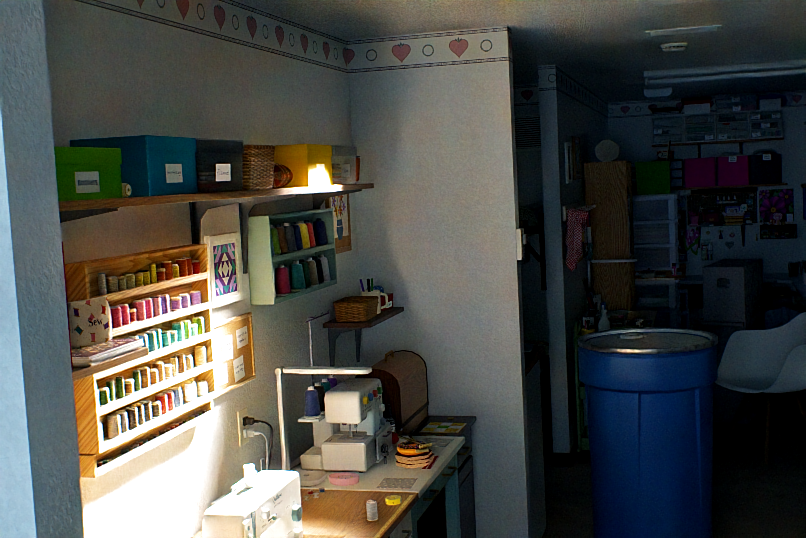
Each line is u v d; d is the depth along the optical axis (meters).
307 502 3.272
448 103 4.425
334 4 3.608
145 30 2.846
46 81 1.304
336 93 4.370
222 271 3.238
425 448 3.545
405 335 4.574
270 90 3.683
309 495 3.345
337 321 4.153
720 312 6.699
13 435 1.255
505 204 4.404
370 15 3.887
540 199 7.313
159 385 2.757
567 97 6.574
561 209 6.125
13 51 1.242
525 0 3.726
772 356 6.537
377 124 4.514
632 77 7.136
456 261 4.483
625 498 4.498
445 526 4.089
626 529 4.515
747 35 5.091
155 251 2.777
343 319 4.143
